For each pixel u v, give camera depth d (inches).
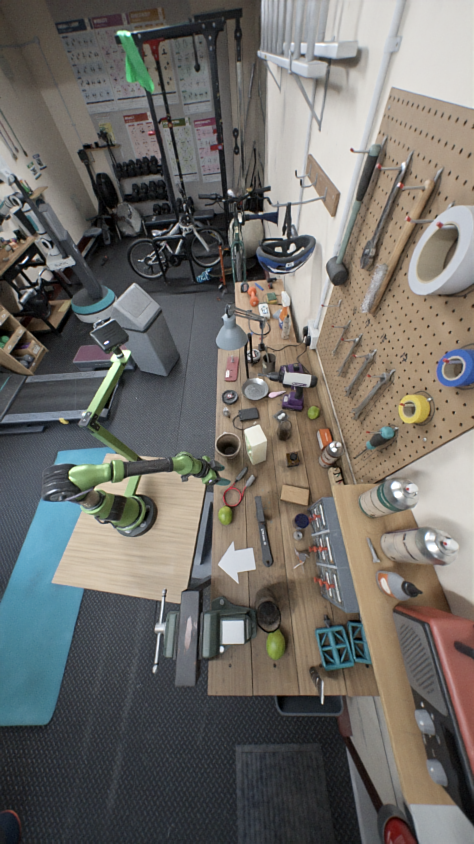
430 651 14.16
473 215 12.14
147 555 35.58
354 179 28.33
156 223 150.68
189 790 44.08
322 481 37.61
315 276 47.33
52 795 45.03
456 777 12.33
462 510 16.95
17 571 65.56
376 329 24.91
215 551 33.61
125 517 32.77
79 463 81.75
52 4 118.02
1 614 60.61
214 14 93.87
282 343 57.91
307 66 27.52
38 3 117.97
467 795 11.68
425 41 17.80
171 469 26.44
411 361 20.02
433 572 19.68
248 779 44.04
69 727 49.49
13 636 58.06
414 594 15.75
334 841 40.11
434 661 13.89
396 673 16.82
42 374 107.55
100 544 36.91
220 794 43.57
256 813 42.04
